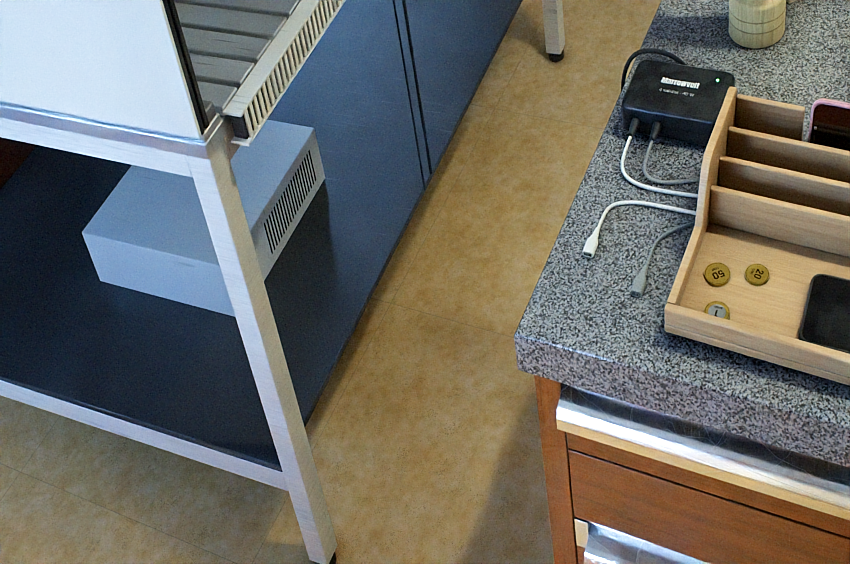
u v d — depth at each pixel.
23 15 1.484
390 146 2.391
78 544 2.165
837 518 0.991
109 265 2.222
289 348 2.060
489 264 2.464
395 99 2.495
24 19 1.487
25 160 2.587
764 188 1.049
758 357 0.961
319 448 2.215
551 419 1.102
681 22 1.302
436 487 2.108
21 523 2.222
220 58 1.588
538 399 1.094
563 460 1.130
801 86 1.193
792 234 1.025
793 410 0.932
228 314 2.141
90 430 2.350
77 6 1.428
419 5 2.723
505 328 2.335
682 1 1.329
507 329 2.332
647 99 1.172
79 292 2.259
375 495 2.120
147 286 2.206
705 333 0.976
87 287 2.265
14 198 2.500
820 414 0.924
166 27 1.379
